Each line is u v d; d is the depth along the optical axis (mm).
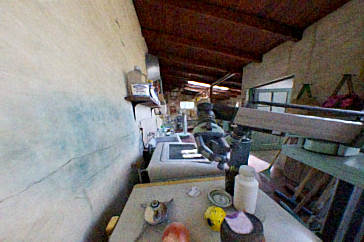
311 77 1355
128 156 808
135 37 1323
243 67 2515
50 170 289
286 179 1615
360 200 565
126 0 1087
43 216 266
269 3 1151
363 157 465
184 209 416
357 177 378
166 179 688
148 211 383
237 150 1359
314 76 1327
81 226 367
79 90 408
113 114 642
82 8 460
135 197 487
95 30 537
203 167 693
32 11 279
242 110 326
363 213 581
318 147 524
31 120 258
